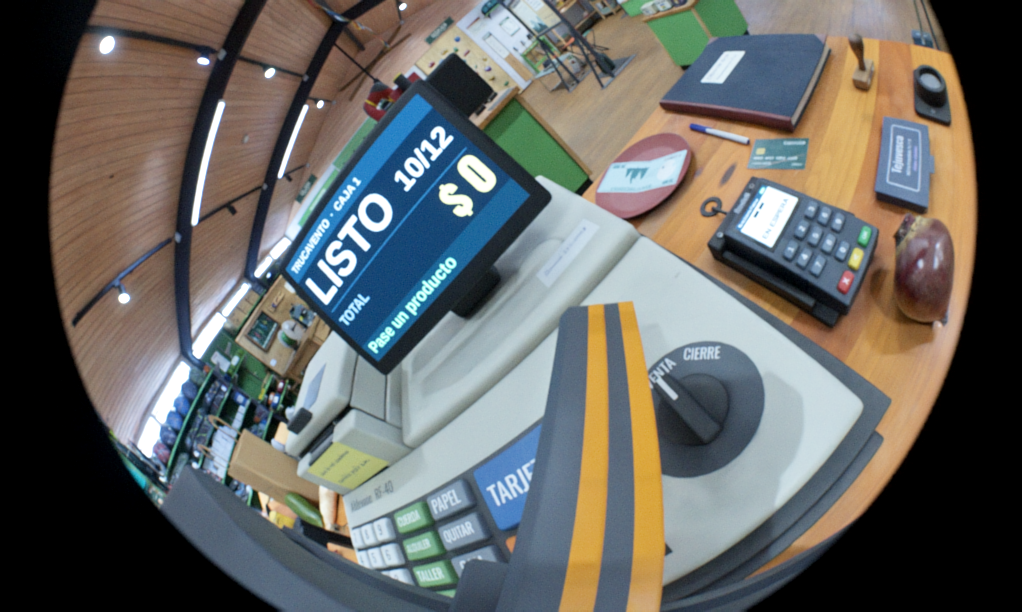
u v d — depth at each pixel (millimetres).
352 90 6267
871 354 105
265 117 3385
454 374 217
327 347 303
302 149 5662
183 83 1417
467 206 216
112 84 564
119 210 967
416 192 215
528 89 6973
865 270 133
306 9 2905
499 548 108
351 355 249
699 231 345
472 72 270
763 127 345
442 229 217
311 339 2294
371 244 216
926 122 99
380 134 212
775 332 105
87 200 537
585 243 211
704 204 360
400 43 6220
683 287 152
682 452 100
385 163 213
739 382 103
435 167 214
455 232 217
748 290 249
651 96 2599
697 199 378
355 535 149
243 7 1696
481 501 138
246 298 3893
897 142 137
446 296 220
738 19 1854
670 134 485
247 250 4370
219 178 2704
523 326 201
